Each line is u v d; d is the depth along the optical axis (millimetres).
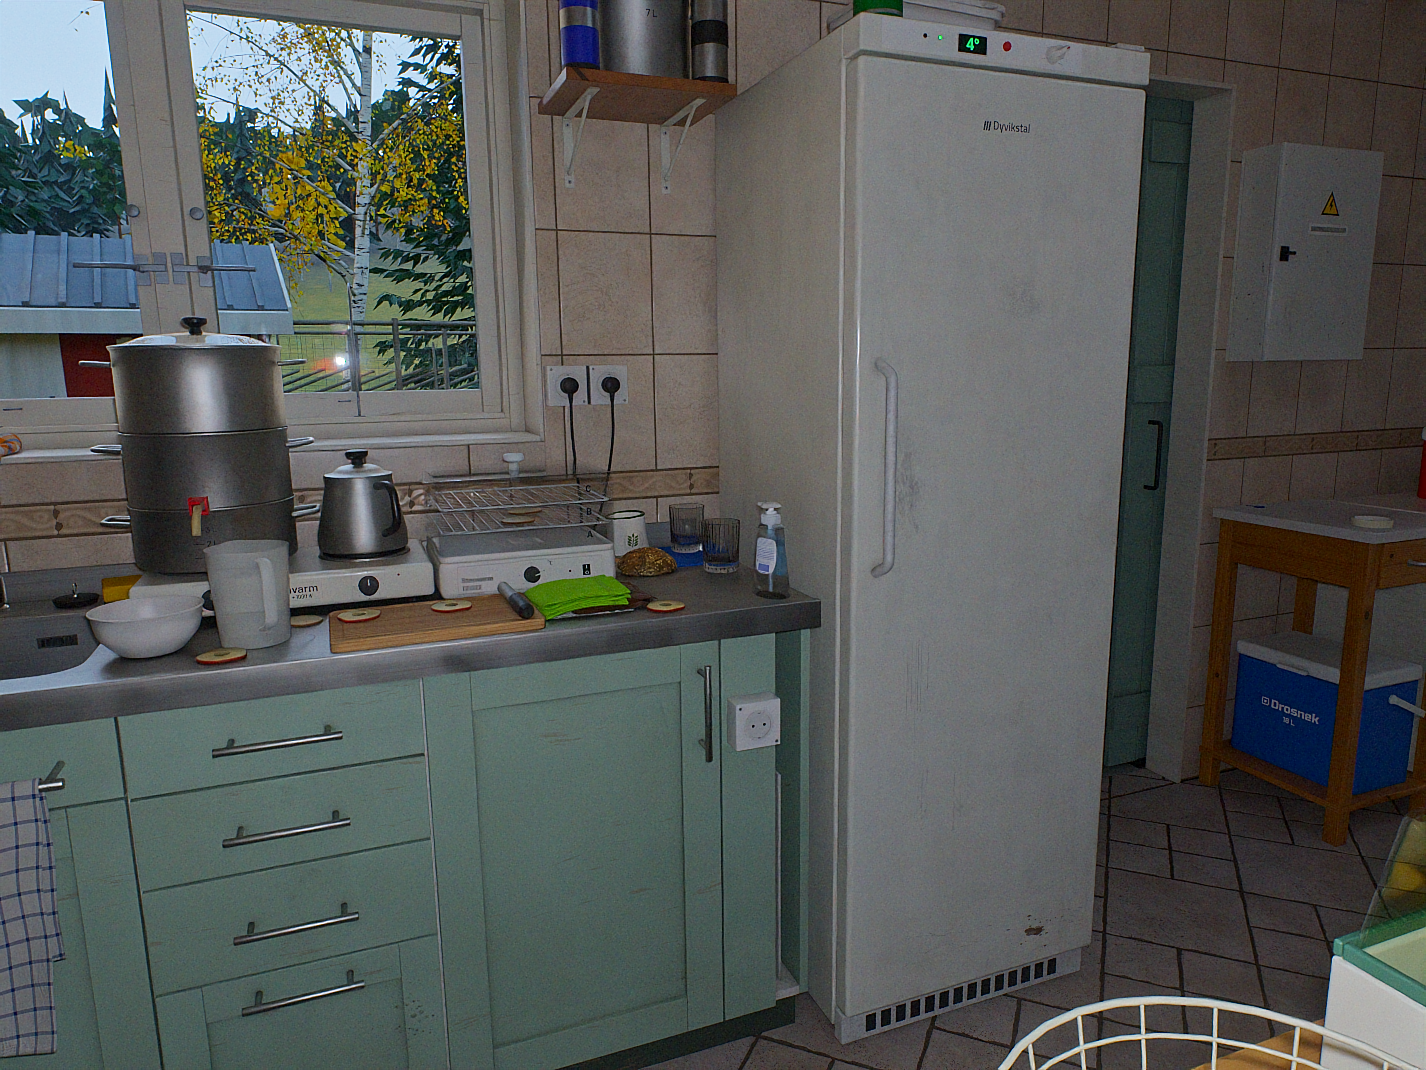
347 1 1956
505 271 2112
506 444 2010
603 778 1580
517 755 1517
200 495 1528
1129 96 1678
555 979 1608
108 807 1301
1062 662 1835
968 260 1609
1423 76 2858
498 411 2206
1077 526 1794
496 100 2047
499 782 1514
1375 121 2813
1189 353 2778
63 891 1304
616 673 1550
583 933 1613
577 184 1978
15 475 1694
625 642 1520
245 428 1555
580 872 1593
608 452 2097
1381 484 3089
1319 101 2717
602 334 2049
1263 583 2956
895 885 1770
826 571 1714
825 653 1743
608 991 1650
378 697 1413
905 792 1743
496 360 2185
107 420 1918
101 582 1723
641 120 1980
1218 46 2548
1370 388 2995
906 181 1540
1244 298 2669
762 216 1847
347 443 1880
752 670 1645
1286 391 2857
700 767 1636
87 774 1284
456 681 1453
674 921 1676
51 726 1259
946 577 1699
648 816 1623
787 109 1715
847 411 1598
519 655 1458
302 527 1886
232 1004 1406
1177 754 2934
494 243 2108
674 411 2139
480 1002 1555
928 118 1537
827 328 1640
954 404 1645
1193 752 2962
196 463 1518
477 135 2092
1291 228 2579
